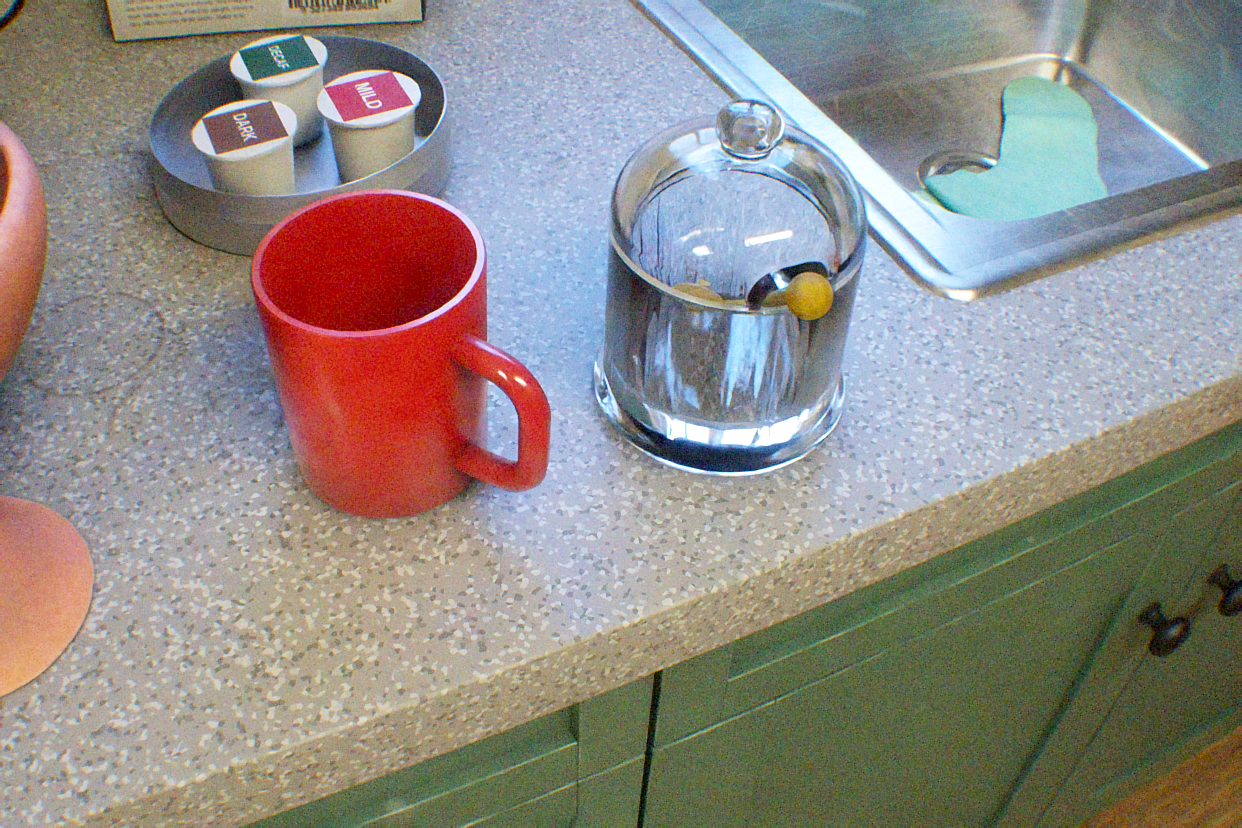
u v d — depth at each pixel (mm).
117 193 598
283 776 401
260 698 403
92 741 389
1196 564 791
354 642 420
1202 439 673
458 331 408
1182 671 990
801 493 470
